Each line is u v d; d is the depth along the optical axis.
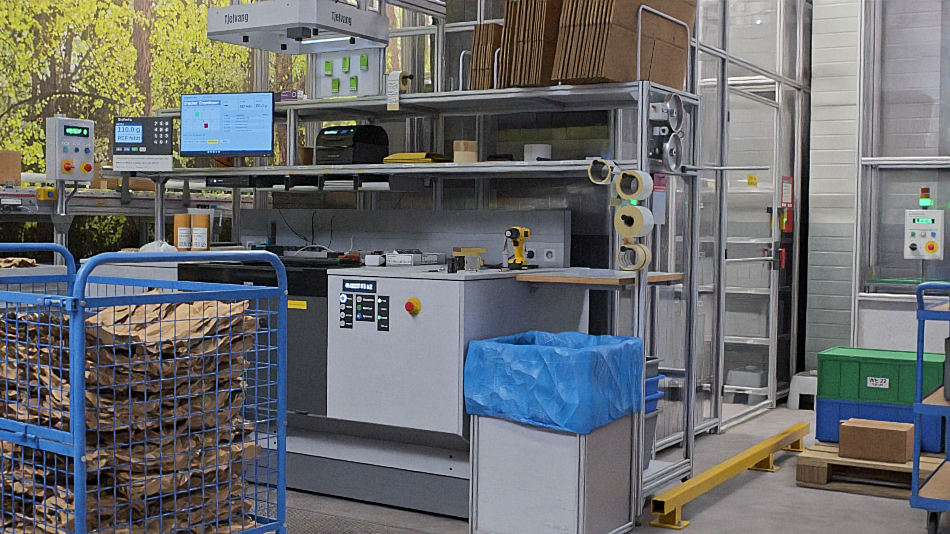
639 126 4.526
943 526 4.597
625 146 5.589
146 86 6.844
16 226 6.092
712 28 8.748
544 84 4.698
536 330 4.859
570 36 4.486
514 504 4.273
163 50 6.950
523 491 4.252
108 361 2.944
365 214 5.738
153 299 2.964
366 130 5.404
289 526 4.463
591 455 4.192
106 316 3.472
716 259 6.606
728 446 6.278
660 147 4.622
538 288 4.806
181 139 5.615
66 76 6.338
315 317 4.732
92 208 5.791
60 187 5.566
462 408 4.369
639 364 4.463
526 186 5.658
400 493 4.758
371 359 4.587
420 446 4.687
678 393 6.338
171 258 2.998
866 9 7.655
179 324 3.290
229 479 3.205
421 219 5.562
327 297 4.727
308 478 5.015
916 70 7.498
